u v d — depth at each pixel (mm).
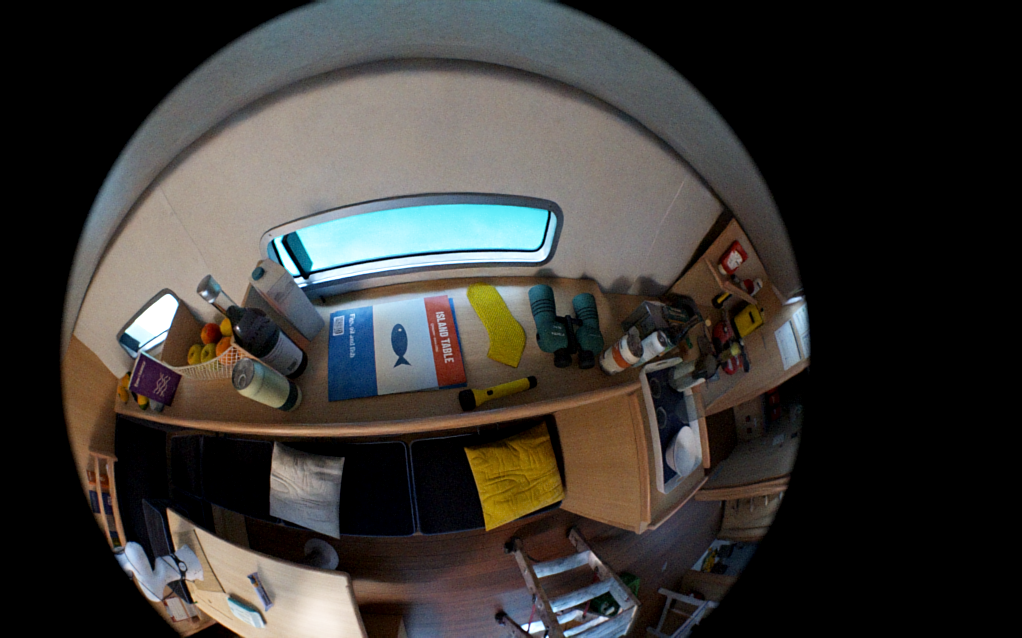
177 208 199
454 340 486
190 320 437
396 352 475
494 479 750
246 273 423
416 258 517
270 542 979
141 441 516
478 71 158
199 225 271
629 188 324
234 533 819
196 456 782
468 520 770
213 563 356
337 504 739
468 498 803
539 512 776
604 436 584
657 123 79
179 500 626
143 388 288
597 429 624
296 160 260
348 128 237
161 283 318
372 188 357
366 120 231
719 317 649
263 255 401
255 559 419
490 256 523
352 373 457
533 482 737
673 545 799
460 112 236
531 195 389
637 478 411
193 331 453
